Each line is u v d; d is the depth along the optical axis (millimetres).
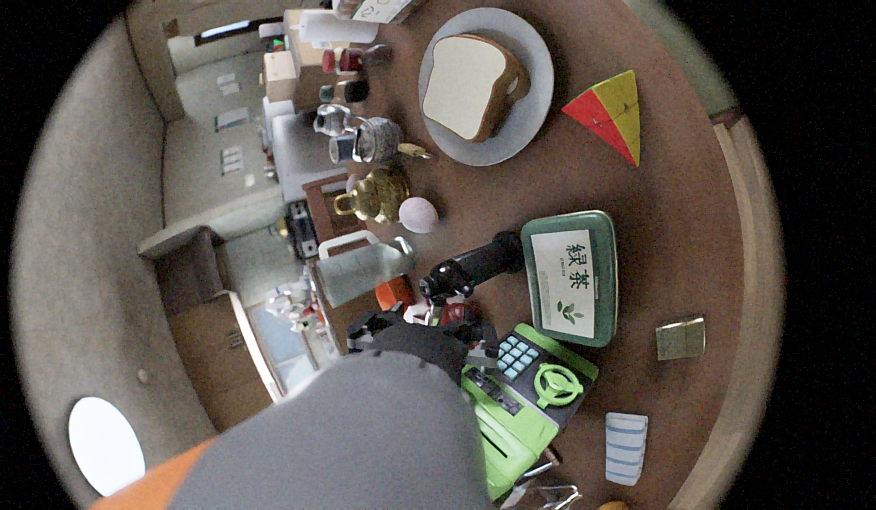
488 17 126
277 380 2322
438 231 403
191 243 1680
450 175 325
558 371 203
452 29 169
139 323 1084
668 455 95
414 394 75
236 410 1769
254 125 2301
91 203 549
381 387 75
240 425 55
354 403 66
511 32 125
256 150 2323
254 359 1929
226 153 2153
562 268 169
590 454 218
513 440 160
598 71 93
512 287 300
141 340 1053
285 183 1189
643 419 138
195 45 1308
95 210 608
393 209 440
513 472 135
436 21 191
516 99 173
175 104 1522
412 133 357
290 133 1125
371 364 92
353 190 432
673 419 102
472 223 326
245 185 2270
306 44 712
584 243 144
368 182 424
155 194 1613
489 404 198
